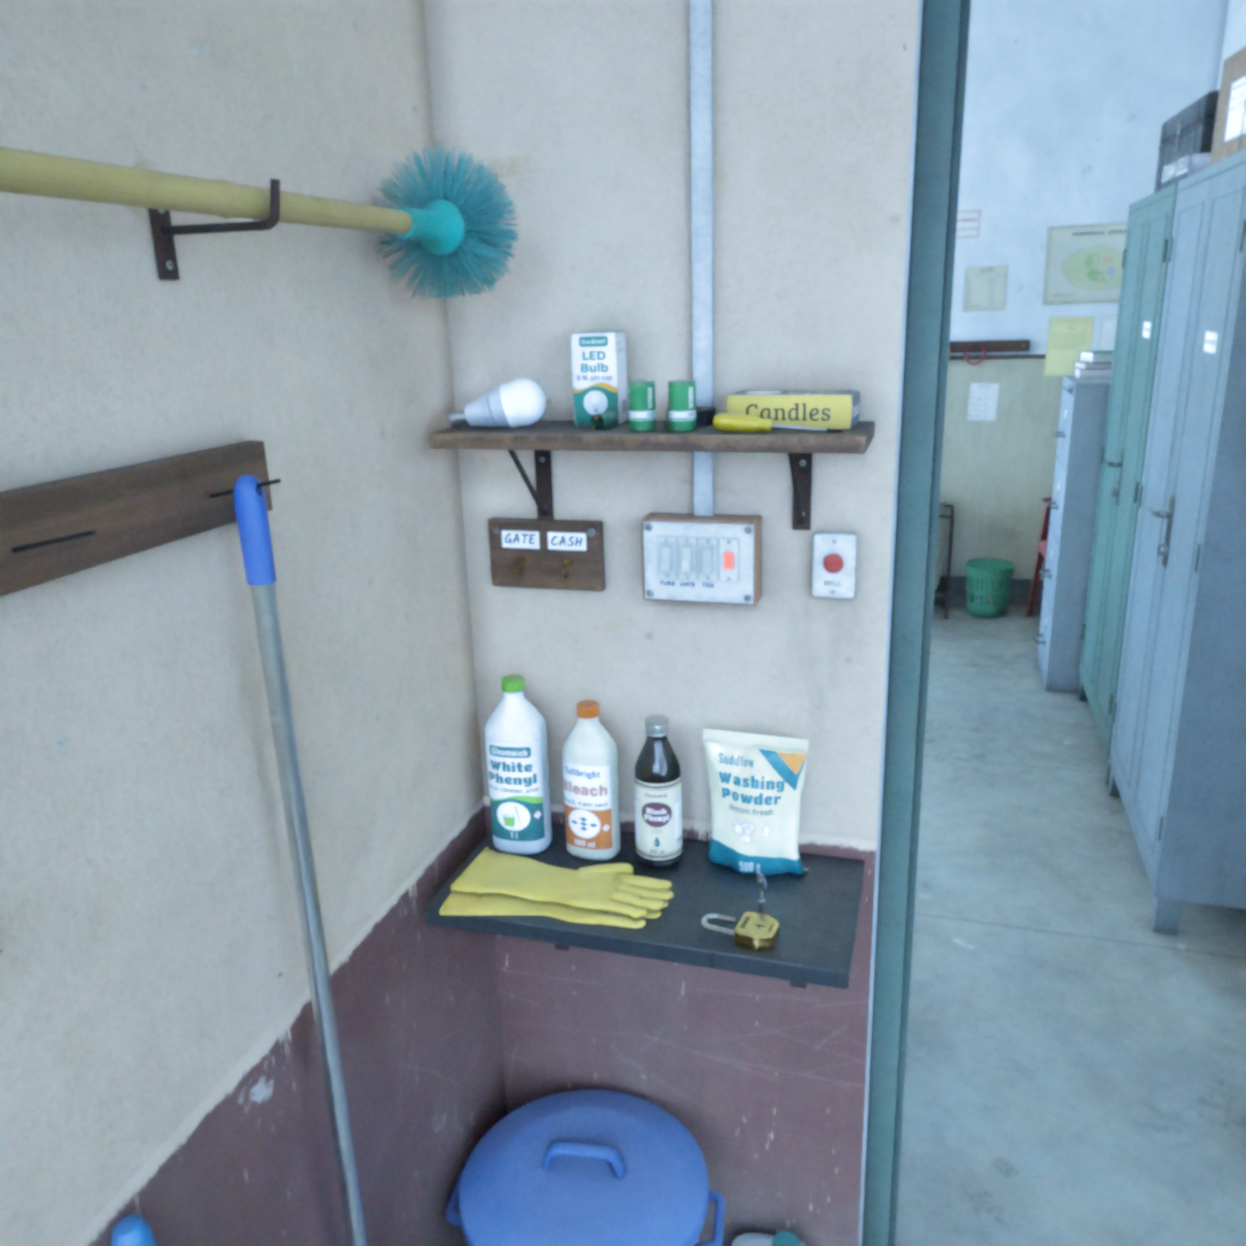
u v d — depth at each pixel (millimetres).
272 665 981
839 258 1263
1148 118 5015
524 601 1522
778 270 1287
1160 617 2948
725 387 1348
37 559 776
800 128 1234
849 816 1471
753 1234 1691
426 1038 1497
